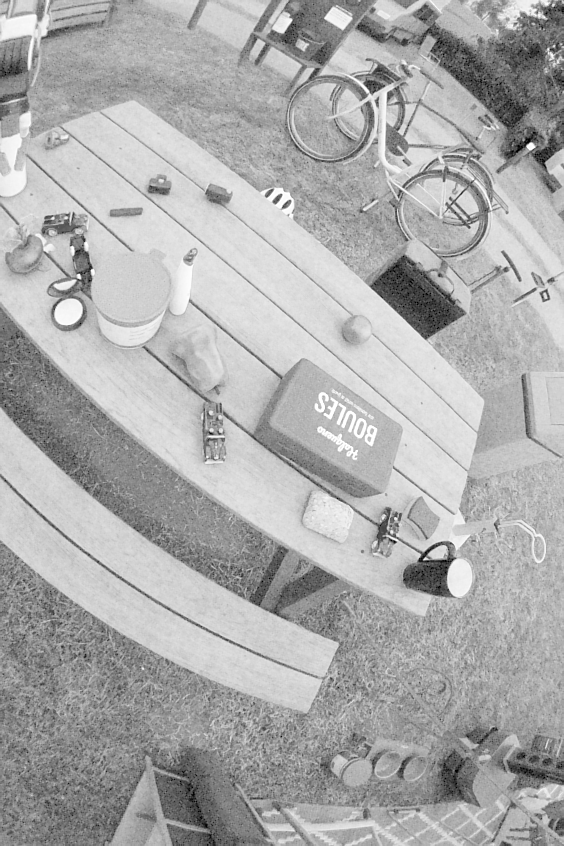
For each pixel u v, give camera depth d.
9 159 0.352
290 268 0.854
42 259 0.476
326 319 0.869
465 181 2.061
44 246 0.482
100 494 0.993
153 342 0.595
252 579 1.223
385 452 0.722
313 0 1.770
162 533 1.082
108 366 0.529
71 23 1.068
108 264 0.468
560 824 0.736
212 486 0.586
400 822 1.020
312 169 2.271
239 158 1.872
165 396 0.583
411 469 0.874
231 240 0.772
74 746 0.540
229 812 0.494
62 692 0.628
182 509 1.161
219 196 0.753
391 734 1.254
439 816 1.129
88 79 1.274
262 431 0.624
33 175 0.471
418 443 0.917
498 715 1.633
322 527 0.658
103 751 0.604
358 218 2.352
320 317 0.860
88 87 1.273
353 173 2.570
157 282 0.518
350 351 0.882
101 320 0.480
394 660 1.429
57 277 0.494
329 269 0.935
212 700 0.940
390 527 0.737
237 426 0.654
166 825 0.376
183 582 0.729
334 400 0.689
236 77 2.186
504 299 3.376
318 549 0.665
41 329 0.458
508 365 2.911
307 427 0.635
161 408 0.572
